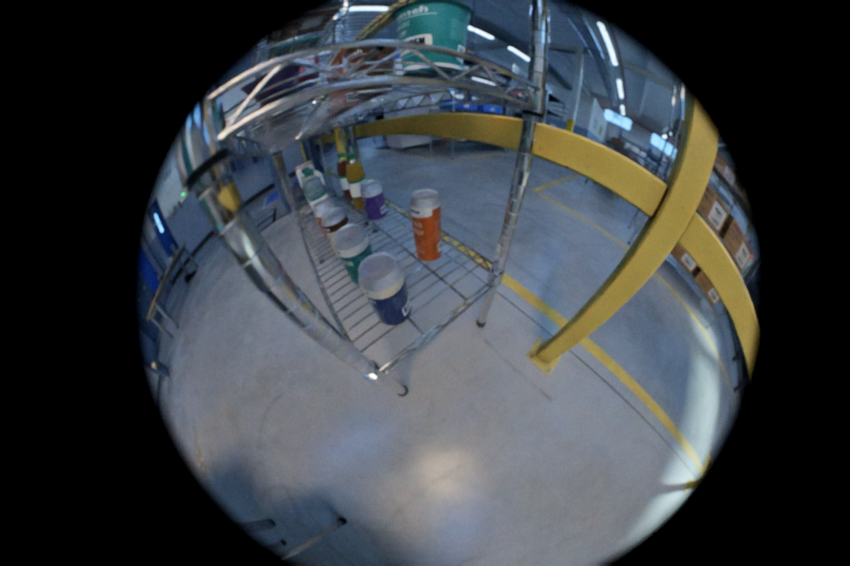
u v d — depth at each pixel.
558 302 0.654
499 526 0.212
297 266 0.771
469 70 0.073
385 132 0.452
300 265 0.775
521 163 0.213
